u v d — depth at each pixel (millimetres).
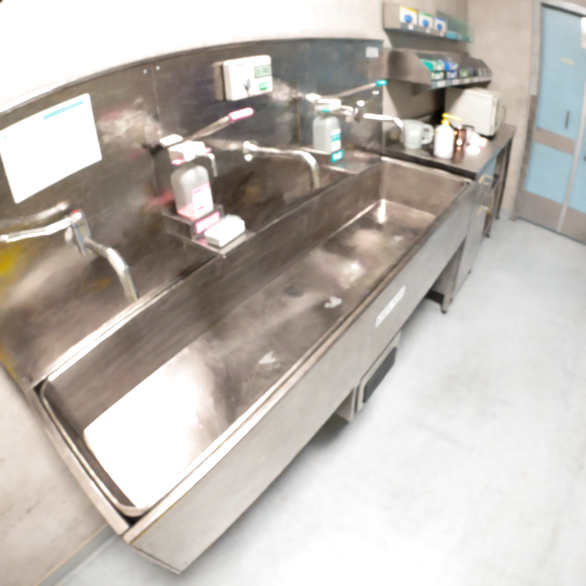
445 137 1618
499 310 2147
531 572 949
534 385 1682
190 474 556
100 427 852
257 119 993
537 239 2808
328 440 1567
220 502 647
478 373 1788
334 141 1145
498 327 2034
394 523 1241
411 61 1435
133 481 739
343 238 1511
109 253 581
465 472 1376
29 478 796
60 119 553
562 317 2054
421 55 1602
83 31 541
